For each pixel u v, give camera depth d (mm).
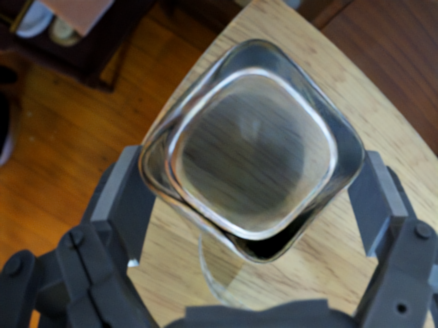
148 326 57
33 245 769
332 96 159
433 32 193
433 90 223
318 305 59
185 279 178
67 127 662
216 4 526
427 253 73
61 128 652
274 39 129
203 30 710
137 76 700
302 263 208
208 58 122
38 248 785
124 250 67
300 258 206
